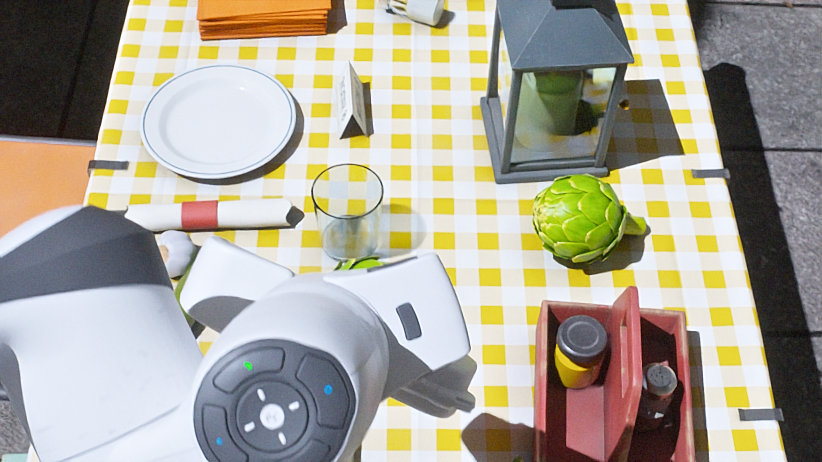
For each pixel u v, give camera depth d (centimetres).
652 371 104.1
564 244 116.8
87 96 236.4
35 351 50.3
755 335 117.6
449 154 131.7
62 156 166.7
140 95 135.9
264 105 134.5
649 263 123.1
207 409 47.0
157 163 129.4
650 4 149.2
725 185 130.3
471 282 120.8
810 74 247.9
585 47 114.2
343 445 48.4
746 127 237.3
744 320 118.6
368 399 50.0
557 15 113.5
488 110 134.7
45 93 236.5
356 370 49.5
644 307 119.5
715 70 247.5
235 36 141.9
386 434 109.4
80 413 50.5
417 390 66.0
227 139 131.0
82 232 51.5
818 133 237.0
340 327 51.1
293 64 140.0
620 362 103.0
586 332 107.7
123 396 50.8
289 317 49.7
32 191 162.5
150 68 138.8
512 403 111.9
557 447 108.3
